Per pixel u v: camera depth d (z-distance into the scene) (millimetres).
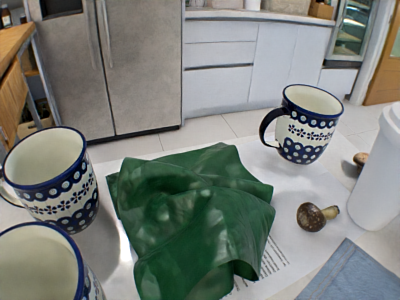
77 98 1492
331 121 281
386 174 203
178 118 1858
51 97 1361
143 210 260
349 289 199
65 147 252
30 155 232
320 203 289
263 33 1739
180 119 1872
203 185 257
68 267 187
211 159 316
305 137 300
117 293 202
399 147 178
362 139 1995
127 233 240
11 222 247
